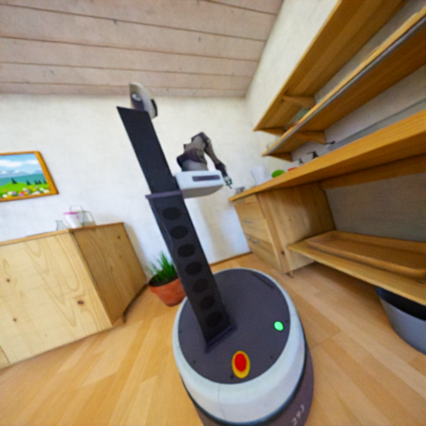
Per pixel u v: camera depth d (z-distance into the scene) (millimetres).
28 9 563
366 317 473
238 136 1249
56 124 908
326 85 645
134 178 1024
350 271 436
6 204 839
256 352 304
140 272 983
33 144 876
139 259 1025
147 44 750
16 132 856
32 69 756
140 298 889
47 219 889
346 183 684
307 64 522
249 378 261
